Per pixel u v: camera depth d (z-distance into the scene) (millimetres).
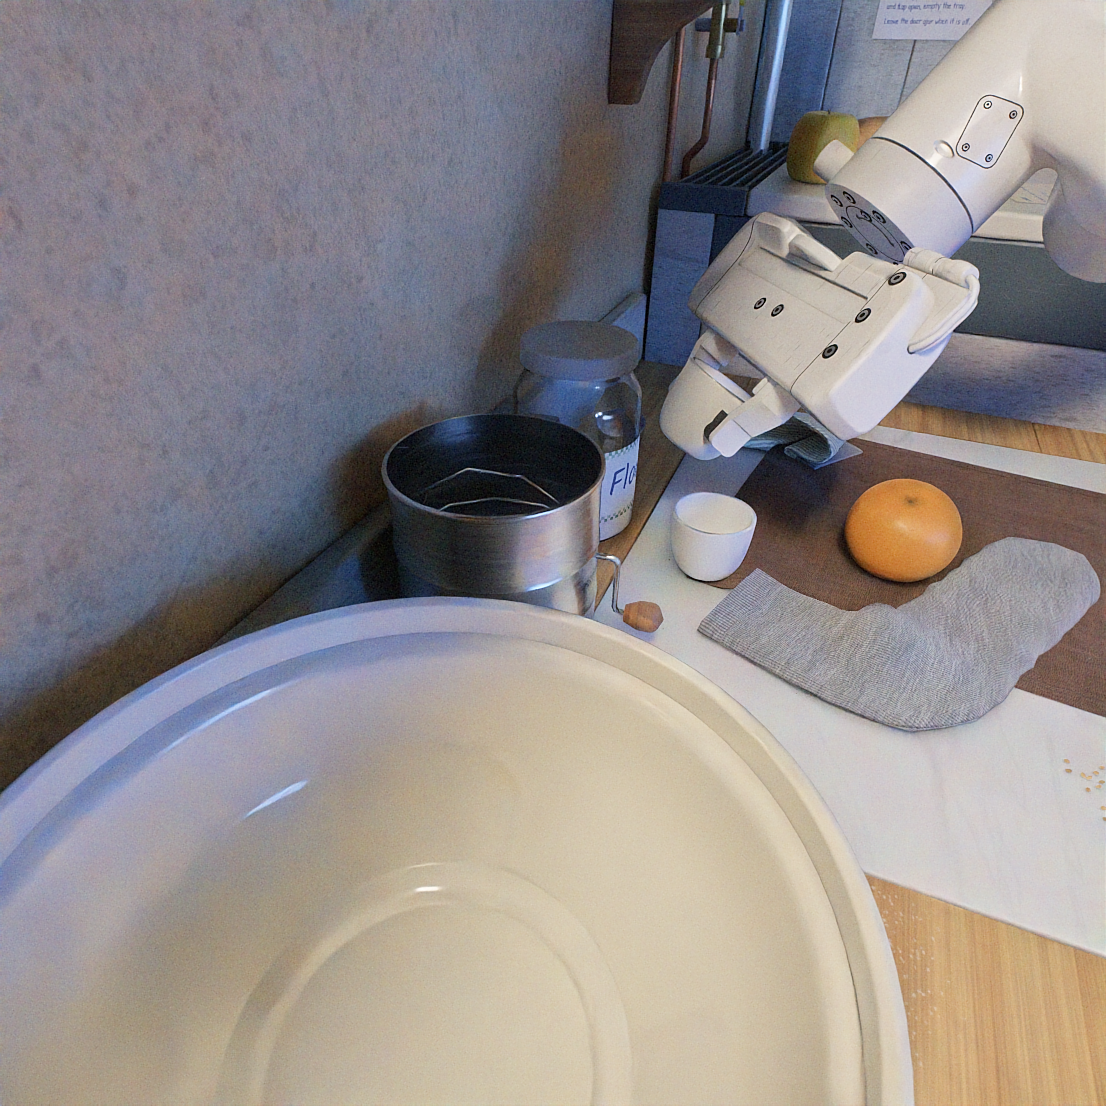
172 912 247
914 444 664
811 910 201
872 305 331
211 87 258
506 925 284
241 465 315
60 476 240
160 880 247
